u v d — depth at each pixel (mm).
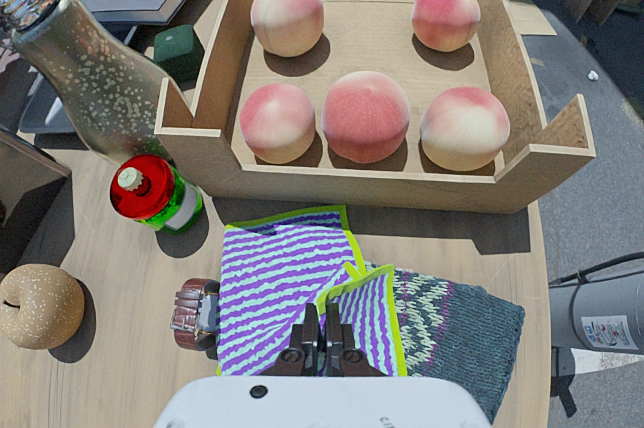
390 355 211
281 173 214
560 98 1172
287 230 265
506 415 205
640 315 398
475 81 297
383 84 223
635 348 418
